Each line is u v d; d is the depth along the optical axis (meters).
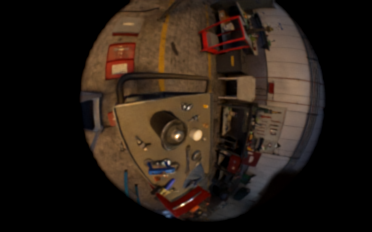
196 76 0.346
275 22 1.010
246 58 1.793
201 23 1.434
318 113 0.600
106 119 0.517
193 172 0.421
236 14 1.712
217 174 2.910
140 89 0.846
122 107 0.174
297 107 1.190
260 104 1.922
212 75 1.894
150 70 0.909
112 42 0.409
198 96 0.409
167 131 0.171
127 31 0.474
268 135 1.767
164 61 1.032
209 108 0.486
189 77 0.318
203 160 0.502
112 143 0.537
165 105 0.285
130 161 0.687
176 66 1.189
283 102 1.458
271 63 1.545
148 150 0.235
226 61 1.740
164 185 0.267
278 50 1.312
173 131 0.184
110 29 0.291
